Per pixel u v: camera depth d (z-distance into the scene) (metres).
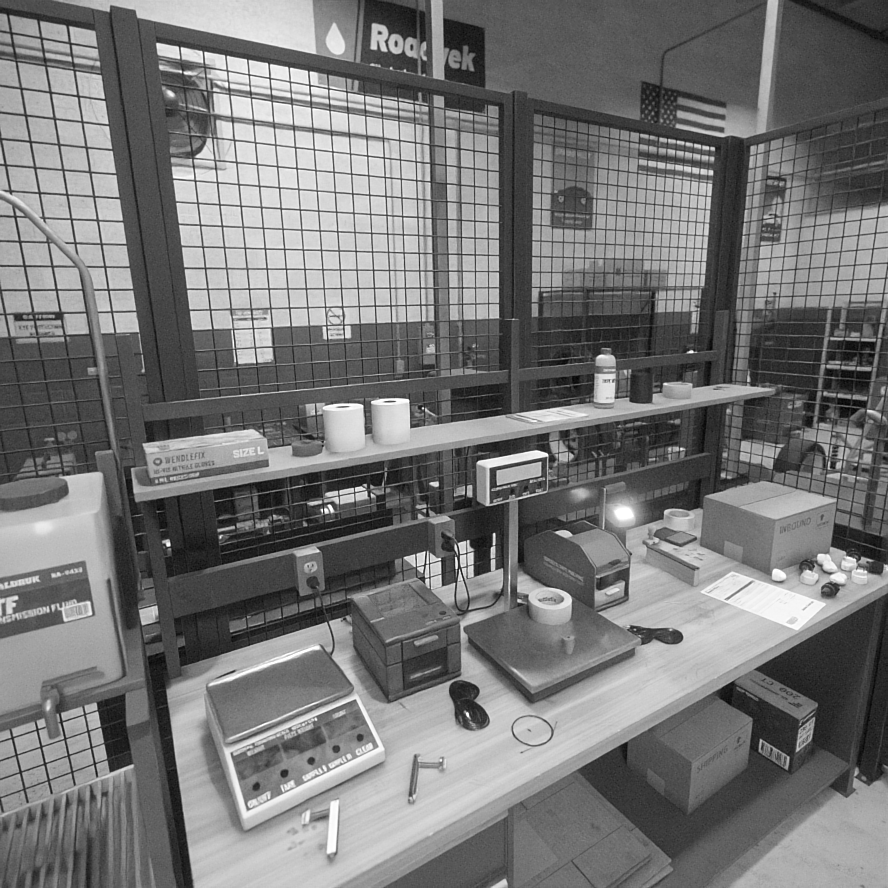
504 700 1.300
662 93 6.179
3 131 3.503
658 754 1.900
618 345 6.520
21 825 1.283
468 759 1.132
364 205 4.742
